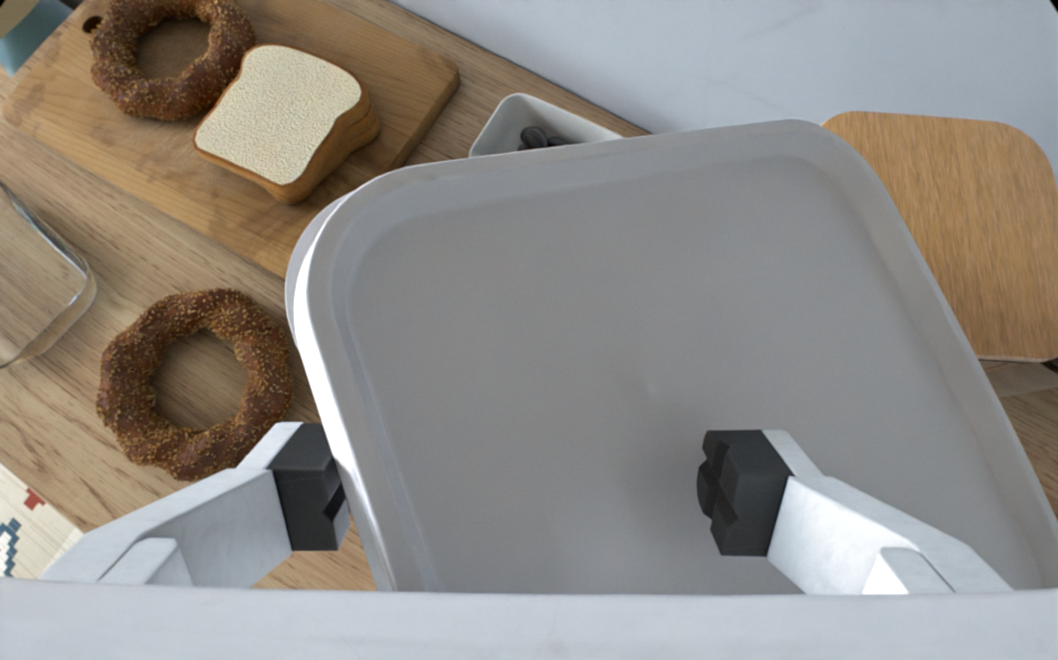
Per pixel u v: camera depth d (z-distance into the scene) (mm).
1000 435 136
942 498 129
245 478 79
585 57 409
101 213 428
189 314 377
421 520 86
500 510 91
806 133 145
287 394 371
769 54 319
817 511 78
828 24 283
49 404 389
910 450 130
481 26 444
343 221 89
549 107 413
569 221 115
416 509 86
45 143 426
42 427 384
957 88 272
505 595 51
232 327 372
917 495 127
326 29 449
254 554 82
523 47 438
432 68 437
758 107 358
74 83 440
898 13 258
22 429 384
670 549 100
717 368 117
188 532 71
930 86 279
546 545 92
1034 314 180
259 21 452
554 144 411
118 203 430
